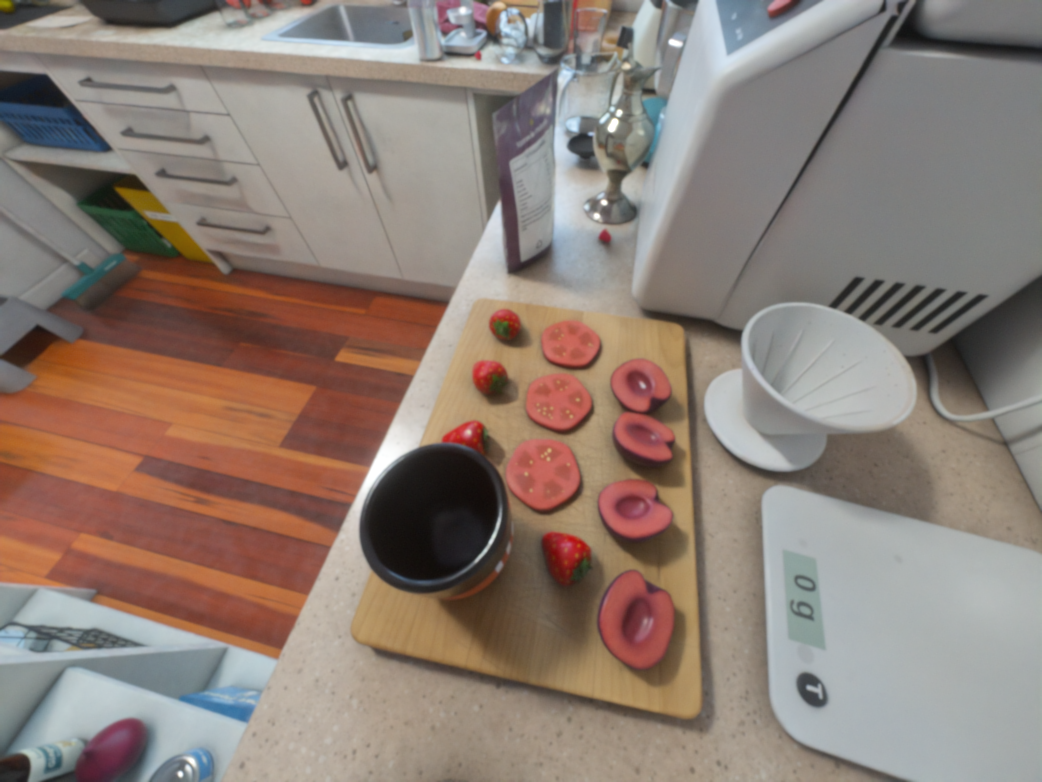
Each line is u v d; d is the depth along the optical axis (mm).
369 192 1256
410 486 239
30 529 1158
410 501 249
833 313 299
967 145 237
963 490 323
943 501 318
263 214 1442
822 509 296
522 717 240
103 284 1692
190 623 1023
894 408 257
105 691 542
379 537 206
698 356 404
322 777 225
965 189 257
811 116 245
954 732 223
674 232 334
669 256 355
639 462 291
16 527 1161
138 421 1370
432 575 254
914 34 327
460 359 374
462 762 229
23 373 1446
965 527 306
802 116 246
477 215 1241
